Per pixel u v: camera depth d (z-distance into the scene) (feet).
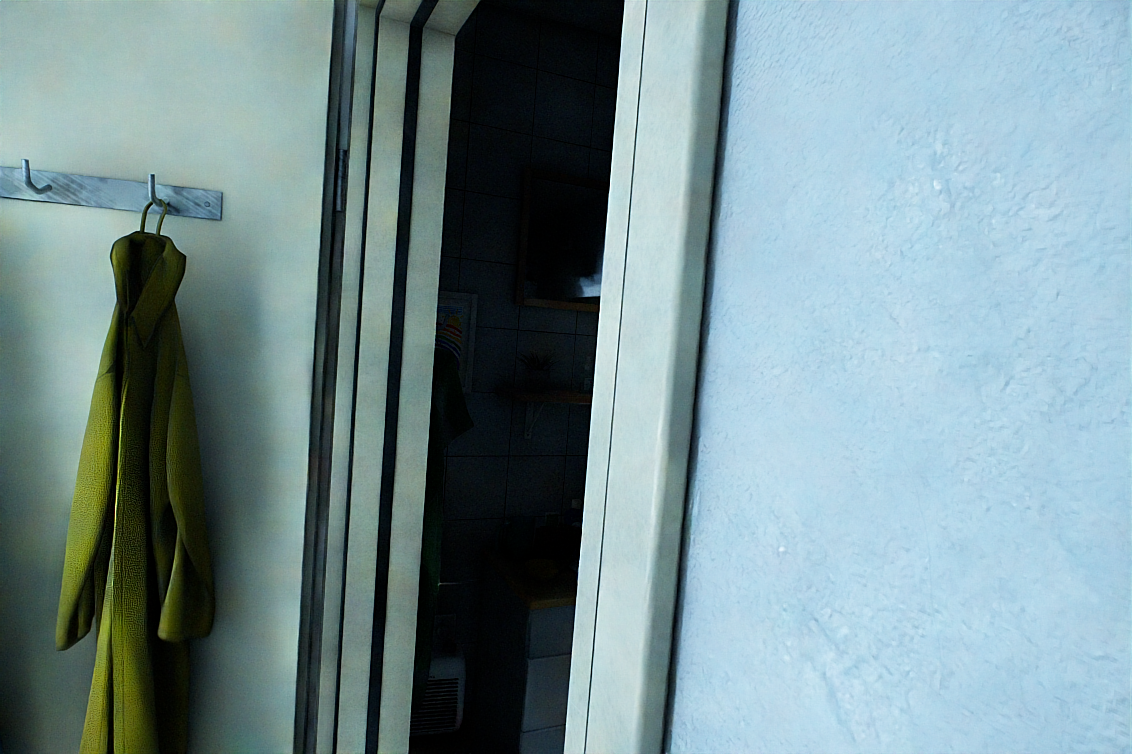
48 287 2.933
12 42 2.828
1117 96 0.339
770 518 0.555
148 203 2.892
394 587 3.482
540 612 5.757
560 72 6.850
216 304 3.106
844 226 0.498
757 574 0.566
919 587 0.428
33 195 2.878
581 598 0.779
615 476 0.715
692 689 0.640
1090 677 0.338
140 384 2.797
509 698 6.092
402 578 3.495
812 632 0.508
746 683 0.572
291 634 3.306
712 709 0.612
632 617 0.671
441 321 6.546
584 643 0.767
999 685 0.379
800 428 0.529
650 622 0.652
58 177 2.896
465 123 6.498
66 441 2.997
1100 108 0.346
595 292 7.190
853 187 0.491
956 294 0.414
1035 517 0.366
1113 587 0.331
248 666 3.267
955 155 0.419
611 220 0.754
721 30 0.624
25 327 2.923
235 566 3.216
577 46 6.901
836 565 0.490
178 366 2.865
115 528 2.707
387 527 3.429
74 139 2.913
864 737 0.461
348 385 3.346
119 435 2.695
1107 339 0.339
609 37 7.022
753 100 0.598
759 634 0.560
